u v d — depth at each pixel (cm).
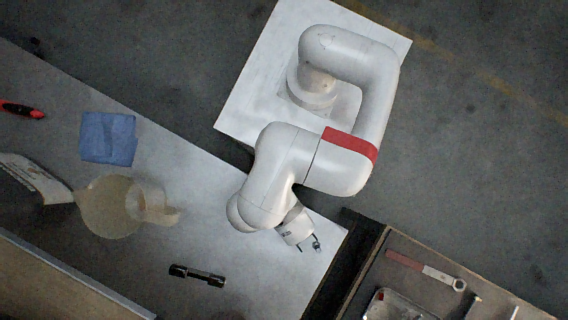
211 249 90.7
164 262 90.6
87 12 184.3
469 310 97.6
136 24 184.1
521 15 184.6
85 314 50.7
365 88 63.2
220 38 183.9
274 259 90.7
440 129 182.4
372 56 61.8
